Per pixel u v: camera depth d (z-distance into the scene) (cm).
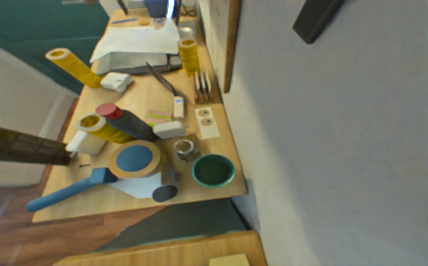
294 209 13.7
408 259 5.6
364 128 6.3
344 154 7.5
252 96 19.2
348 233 8.1
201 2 54.0
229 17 18.1
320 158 9.2
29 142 27.7
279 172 15.4
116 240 38.3
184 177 33.7
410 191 5.2
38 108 125.8
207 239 30.0
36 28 92.7
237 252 28.3
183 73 52.6
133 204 30.9
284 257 18.5
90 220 101.6
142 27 69.9
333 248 9.5
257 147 21.0
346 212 8.0
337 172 8.1
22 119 113.3
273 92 13.5
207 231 36.8
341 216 8.4
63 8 84.4
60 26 93.2
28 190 111.8
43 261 90.5
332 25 6.8
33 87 125.0
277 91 12.8
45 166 121.4
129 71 50.6
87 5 83.4
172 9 51.9
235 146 39.1
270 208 20.4
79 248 93.8
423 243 5.1
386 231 6.2
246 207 39.8
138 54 51.9
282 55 11.1
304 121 10.0
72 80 138.1
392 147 5.5
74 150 31.1
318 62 8.0
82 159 36.0
